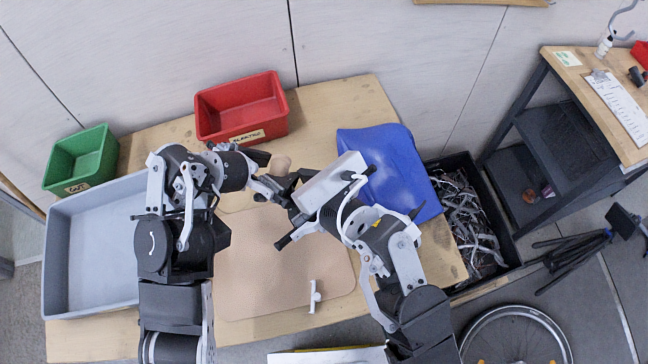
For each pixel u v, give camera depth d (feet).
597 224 4.641
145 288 0.916
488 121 4.044
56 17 1.323
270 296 1.784
